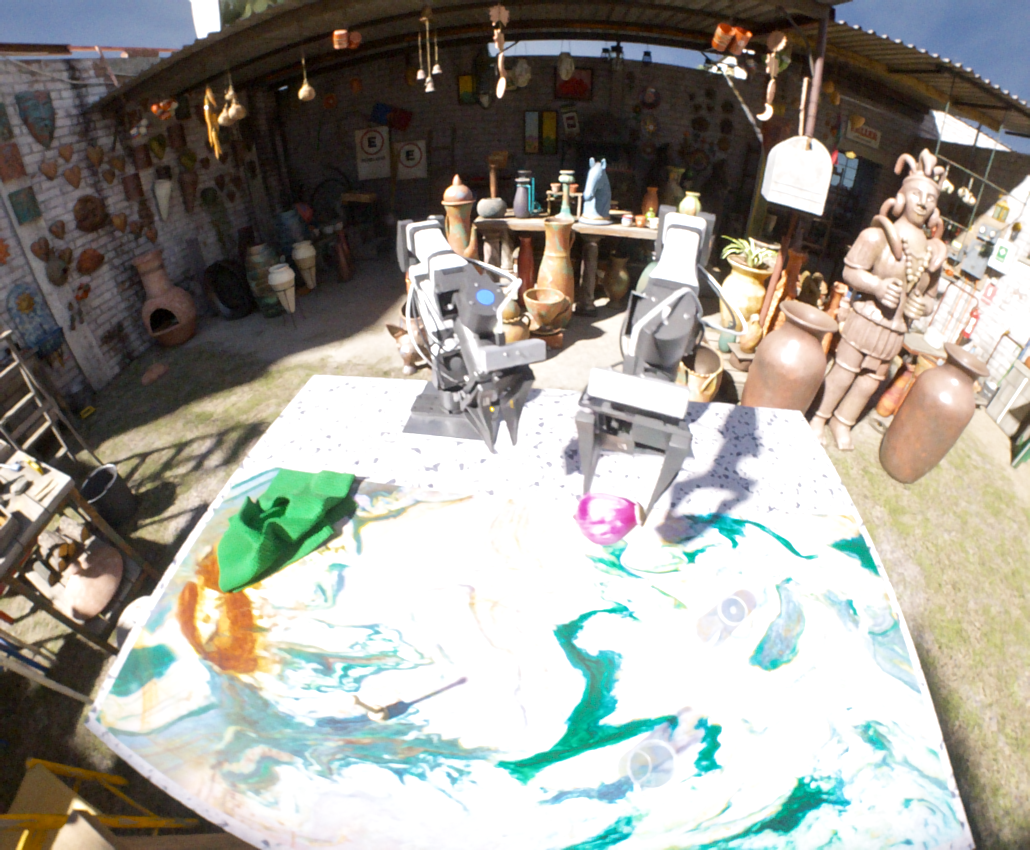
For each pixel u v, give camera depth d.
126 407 2.438
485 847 0.274
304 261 3.633
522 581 0.551
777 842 0.229
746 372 2.380
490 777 0.340
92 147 1.959
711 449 0.760
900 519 1.504
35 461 0.879
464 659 0.459
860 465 1.856
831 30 1.641
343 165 4.986
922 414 1.456
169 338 3.122
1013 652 0.761
